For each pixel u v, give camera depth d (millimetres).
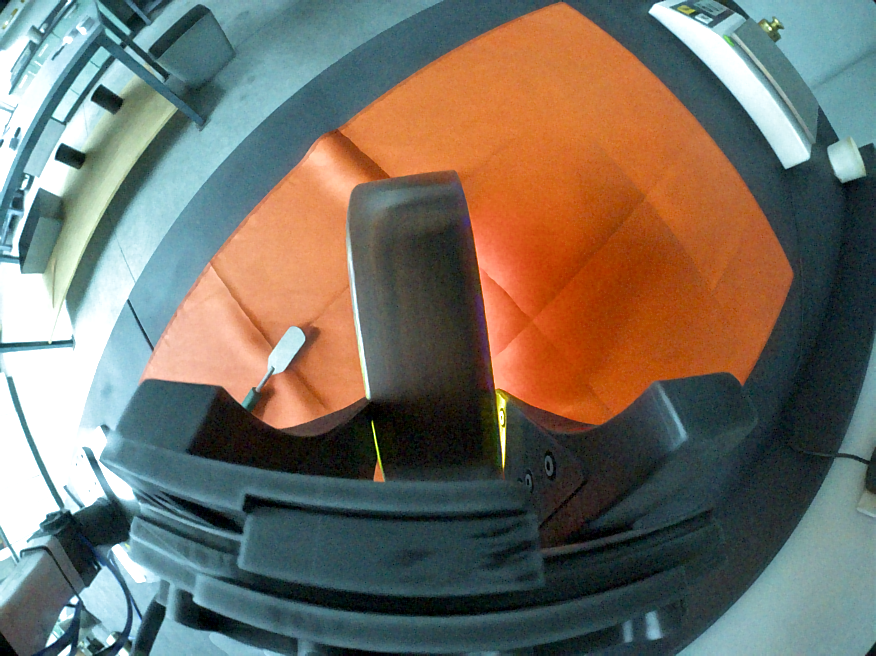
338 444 85
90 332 1118
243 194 228
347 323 228
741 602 129
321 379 229
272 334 228
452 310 124
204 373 228
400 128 228
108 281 1118
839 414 147
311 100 228
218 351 228
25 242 758
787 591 91
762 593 116
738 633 101
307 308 228
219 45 966
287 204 228
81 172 894
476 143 228
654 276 229
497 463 125
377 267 124
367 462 116
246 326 225
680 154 228
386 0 1117
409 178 142
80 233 897
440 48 228
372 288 124
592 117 227
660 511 232
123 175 900
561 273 229
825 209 232
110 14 654
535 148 228
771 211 231
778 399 232
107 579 229
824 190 232
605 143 228
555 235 229
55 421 1117
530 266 229
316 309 228
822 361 206
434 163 228
